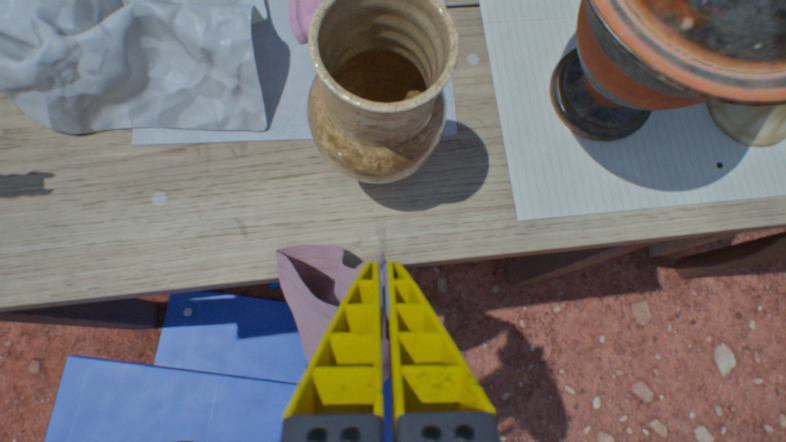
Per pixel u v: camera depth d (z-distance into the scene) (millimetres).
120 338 1121
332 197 405
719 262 1102
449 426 118
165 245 386
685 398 1184
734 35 253
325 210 402
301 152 412
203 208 395
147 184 396
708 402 1186
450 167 418
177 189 397
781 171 440
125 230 386
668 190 428
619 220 418
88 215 387
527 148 427
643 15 270
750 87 267
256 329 1133
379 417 120
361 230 400
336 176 409
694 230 421
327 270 389
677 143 439
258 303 1146
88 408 527
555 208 416
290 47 432
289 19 434
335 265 385
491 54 446
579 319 1207
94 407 528
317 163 410
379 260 191
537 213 414
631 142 436
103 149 400
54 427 521
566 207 417
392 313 156
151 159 401
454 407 141
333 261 386
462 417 120
